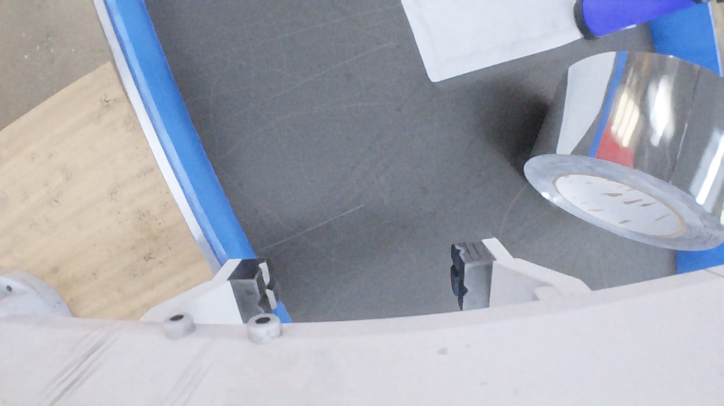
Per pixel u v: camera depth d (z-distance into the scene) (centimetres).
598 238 25.0
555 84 21.2
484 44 19.1
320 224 18.1
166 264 27.3
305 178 17.5
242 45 15.5
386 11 17.2
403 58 17.9
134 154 25.2
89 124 23.6
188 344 5.2
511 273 8.2
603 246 25.4
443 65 18.5
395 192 19.0
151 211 26.3
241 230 17.1
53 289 24.4
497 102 20.0
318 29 16.4
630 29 23.1
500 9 19.0
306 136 17.1
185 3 14.3
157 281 27.2
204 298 8.4
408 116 18.5
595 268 25.5
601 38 22.1
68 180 23.7
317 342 5.2
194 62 15.0
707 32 19.5
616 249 26.1
